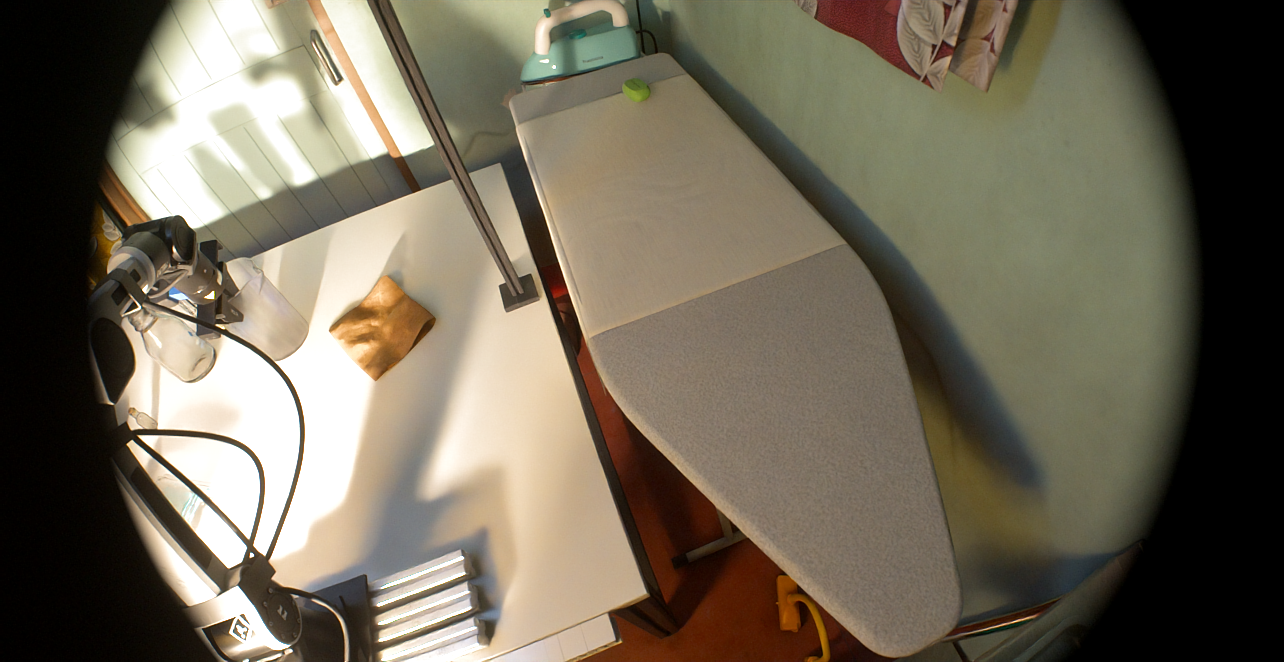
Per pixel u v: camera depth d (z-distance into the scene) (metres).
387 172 1.343
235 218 1.264
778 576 1.121
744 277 0.634
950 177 0.546
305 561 0.581
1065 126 0.386
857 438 0.484
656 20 1.225
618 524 0.576
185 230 0.530
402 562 0.572
